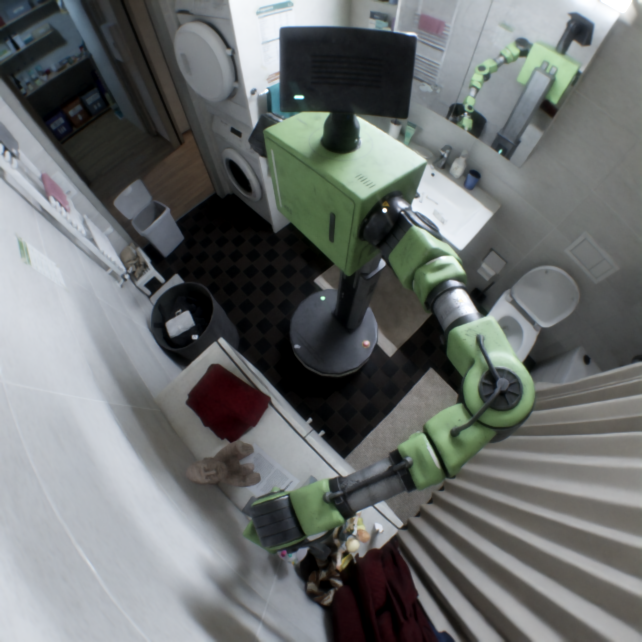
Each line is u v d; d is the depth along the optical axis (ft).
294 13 2.900
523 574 1.781
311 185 1.760
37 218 2.683
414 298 6.805
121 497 1.301
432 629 1.742
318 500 0.975
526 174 3.605
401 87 1.055
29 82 6.527
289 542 0.928
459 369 1.269
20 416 0.997
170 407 2.811
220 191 7.571
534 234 4.237
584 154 2.639
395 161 1.604
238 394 2.663
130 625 0.673
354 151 1.628
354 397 6.074
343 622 1.459
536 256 4.495
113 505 1.192
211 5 2.541
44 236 2.638
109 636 0.568
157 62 6.266
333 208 1.753
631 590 0.885
